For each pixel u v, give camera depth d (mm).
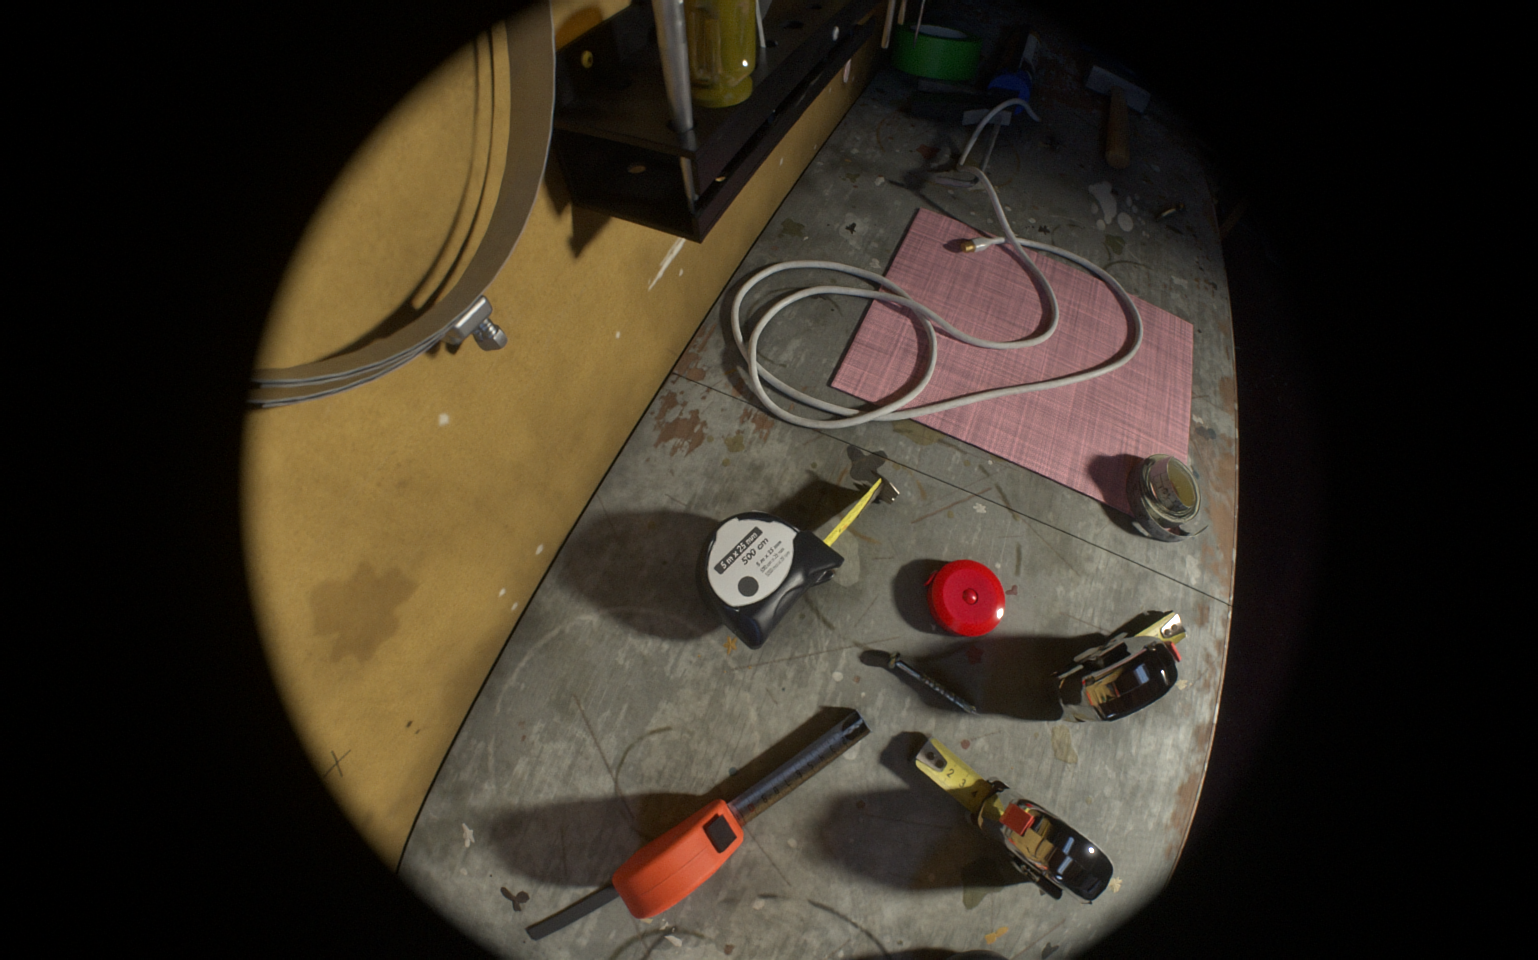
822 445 363
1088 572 335
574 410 282
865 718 295
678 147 163
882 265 434
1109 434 376
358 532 168
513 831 260
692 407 371
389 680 209
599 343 279
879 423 372
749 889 256
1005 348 398
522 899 245
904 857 265
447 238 157
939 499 351
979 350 400
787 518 341
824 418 372
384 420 163
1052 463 364
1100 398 389
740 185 214
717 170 182
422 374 172
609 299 270
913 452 364
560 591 315
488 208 168
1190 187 530
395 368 137
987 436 370
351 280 129
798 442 364
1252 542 1390
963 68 528
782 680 301
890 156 499
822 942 246
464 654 263
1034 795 280
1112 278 436
